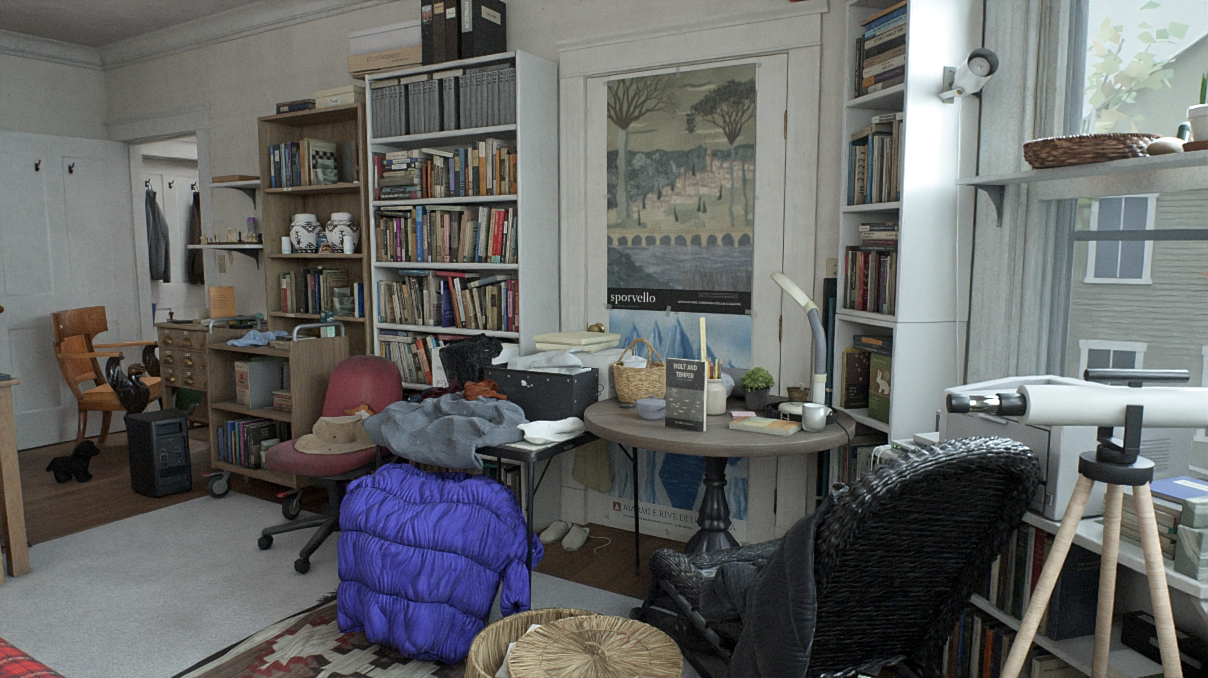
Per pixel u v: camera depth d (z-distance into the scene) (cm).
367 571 230.7
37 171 491.6
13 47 488.6
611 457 355.6
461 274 352.5
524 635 200.0
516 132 337.8
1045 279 232.6
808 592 153.1
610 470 354.9
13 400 488.0
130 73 524.2
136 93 522.8
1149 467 123.8
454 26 338.7
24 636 255.3
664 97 323.2
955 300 244.3
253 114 460.8
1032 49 221.7
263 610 276.7
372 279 379.6
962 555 179.8
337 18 416.4
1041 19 221.8
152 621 267.4
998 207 231.3
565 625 205.5
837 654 185.4
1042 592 131.7
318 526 361.2
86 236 519.3
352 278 426.7
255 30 450.2
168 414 412.2
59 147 500.5
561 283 357.6
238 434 392.6
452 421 257.9
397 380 344.6
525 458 243.3
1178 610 178.1
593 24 336.9
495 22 348.2
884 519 159.6
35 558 320.6
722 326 321.1
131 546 335.0
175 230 652.3
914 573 177.2
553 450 250.9
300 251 416.6
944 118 235.6
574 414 275.6
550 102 343.1
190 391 619.4
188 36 480.0
